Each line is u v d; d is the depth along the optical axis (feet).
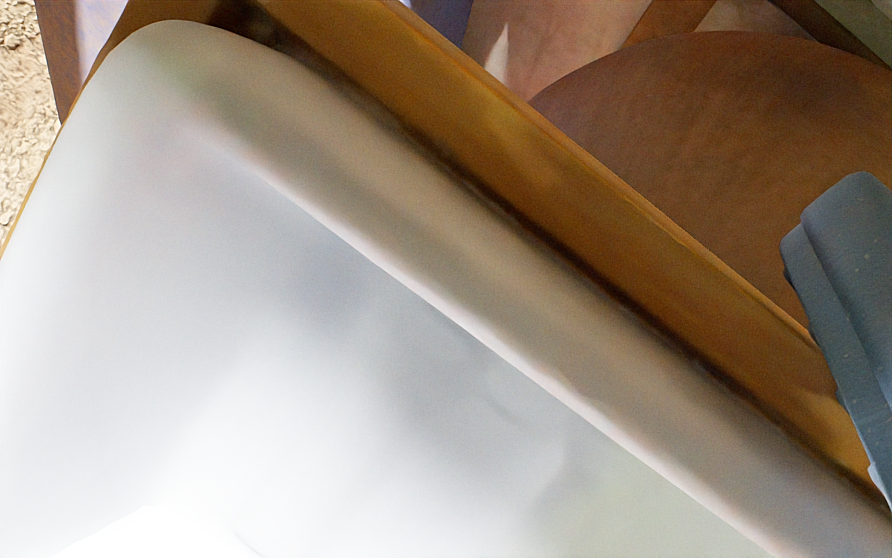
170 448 0.376
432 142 0.283
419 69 0.274
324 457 0.371
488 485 0.383
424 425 0.370
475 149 0.283
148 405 0.342
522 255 0.269
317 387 0.368
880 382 0.243
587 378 0.258
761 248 0.707
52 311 0.268
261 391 0.372
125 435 0.345
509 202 0.290
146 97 0.236
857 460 0.317
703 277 0.295
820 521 0.278
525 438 0.373
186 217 0.279
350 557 0.402
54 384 0.291
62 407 0.303
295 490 0.378
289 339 0.361
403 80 0.276
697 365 0.311
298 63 0.271
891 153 0.765
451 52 0.296
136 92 0.235
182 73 0.232
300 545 0.389
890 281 0.262
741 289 0.298
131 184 0.254
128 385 0.322
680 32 1.137
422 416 0.366
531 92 1.332
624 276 0.296
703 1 1.093
